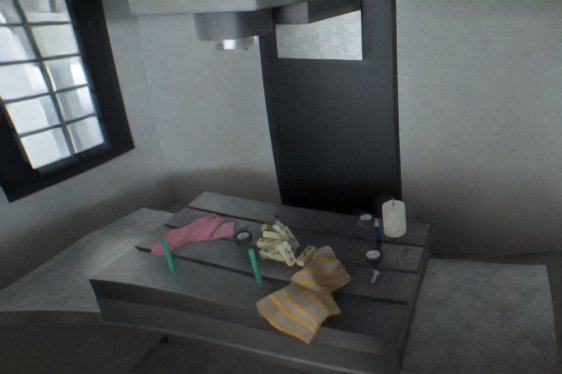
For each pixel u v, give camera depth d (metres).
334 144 1.572
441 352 0.928
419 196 1.621
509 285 1.176
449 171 1.573
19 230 1.174
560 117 1.462
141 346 1.117
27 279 1.081
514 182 1.556
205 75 1.587
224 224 1.200
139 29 1.567
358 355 0.860
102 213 1.411
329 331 0.846
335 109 1.528
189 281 0.931
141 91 1.605
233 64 1.554
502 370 0.877
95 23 1.370
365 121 1.528
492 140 1.516
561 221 1.584
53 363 1.059
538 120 1.474
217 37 0.825
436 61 1.455
